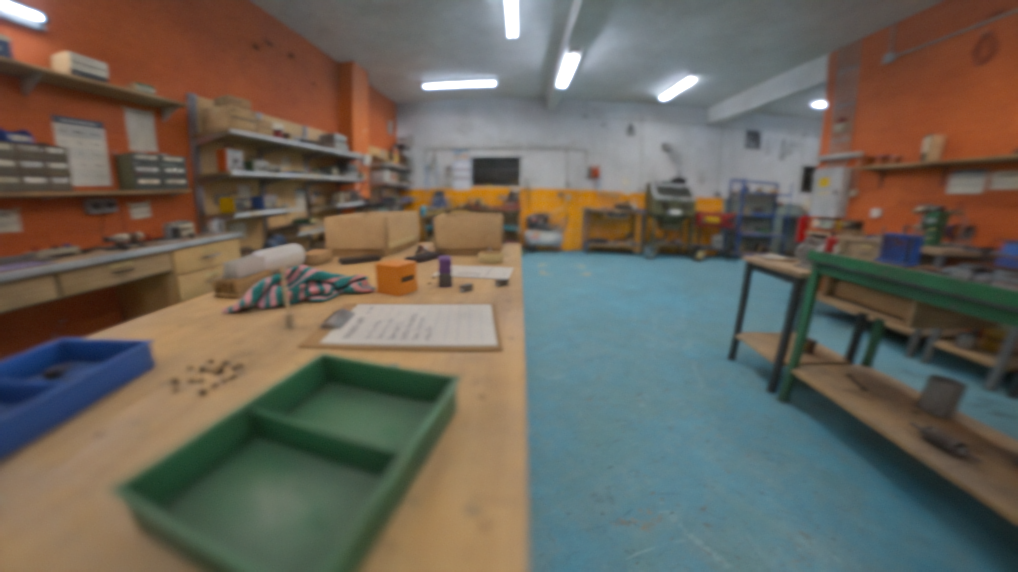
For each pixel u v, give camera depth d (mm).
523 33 3641
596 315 3200
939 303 892
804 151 5951
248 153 2852
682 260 6090
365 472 265
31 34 1214
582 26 2998
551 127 6551
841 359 1676
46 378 348
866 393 1294
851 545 833
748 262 2025
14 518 178
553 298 3750
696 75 4388
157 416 315
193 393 365
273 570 175
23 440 243
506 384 420
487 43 3946
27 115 1252
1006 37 1638
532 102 6472
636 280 4538
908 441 969
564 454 1427
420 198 7186
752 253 6243
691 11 2820
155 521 162
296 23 3141
